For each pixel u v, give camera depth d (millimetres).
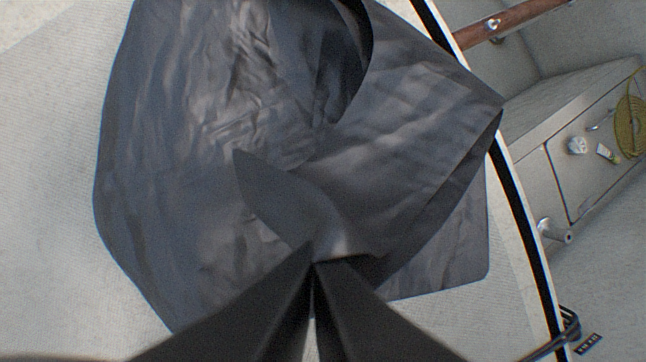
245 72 229
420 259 292
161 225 220
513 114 977
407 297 293
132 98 214
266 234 235
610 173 782
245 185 106
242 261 232
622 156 787
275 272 73
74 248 259
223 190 223
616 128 774
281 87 233
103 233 237
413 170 148
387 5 284
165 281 225
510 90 1226
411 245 117
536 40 1158
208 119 221
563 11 957
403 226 125
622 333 452
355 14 199
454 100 165
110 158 221
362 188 141
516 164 738
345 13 185
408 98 165
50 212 256
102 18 256
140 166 217
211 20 224
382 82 168
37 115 251
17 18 245
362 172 147
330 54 239
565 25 982
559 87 957
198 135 220
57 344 258
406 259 110
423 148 155
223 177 223
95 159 260
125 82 214
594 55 929
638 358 409
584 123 764
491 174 300
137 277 231
